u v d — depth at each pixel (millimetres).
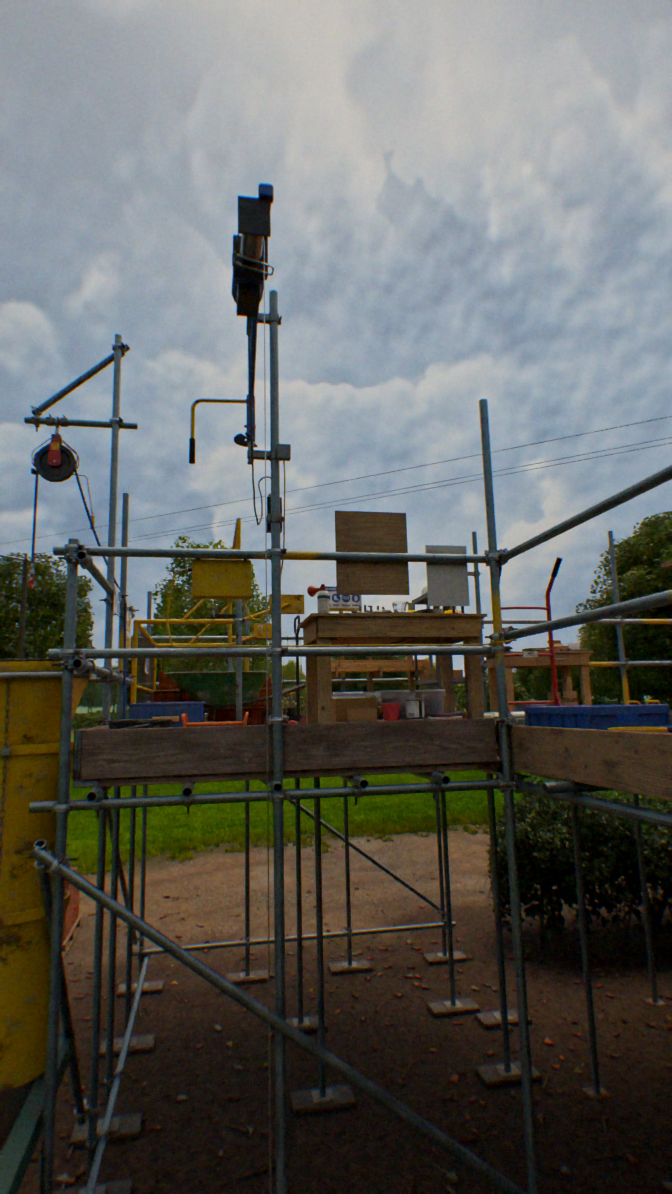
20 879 3136
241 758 3203
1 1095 3408
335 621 3548
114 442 4555
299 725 3282
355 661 7346
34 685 3226
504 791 3394
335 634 3536
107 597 4353
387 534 3597
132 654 3195
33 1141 2727
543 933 7268
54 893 2914
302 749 3265
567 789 2840
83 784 3071
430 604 3577
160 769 3125
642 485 2420
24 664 3212
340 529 3551
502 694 3460
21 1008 3053
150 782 3129
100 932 4041
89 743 3085
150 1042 5591
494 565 3573
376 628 3585
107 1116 4077
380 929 7201
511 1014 5934
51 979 2856
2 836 3128
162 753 3138
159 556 3309
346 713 3763
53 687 3246
